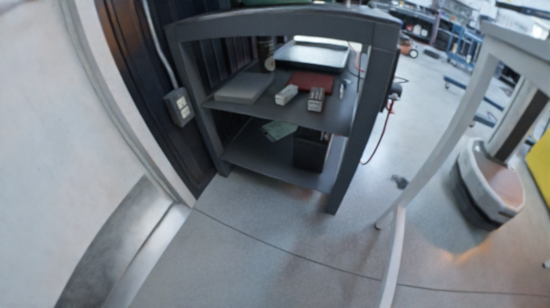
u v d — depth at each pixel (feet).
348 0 1.090
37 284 0.628
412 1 9.566
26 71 0.535
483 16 5.751
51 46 0.673
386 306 1.051
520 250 1.045
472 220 1.755
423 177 1.308
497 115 3.857
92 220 1.452
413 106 4.166
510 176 1.410
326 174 2.338
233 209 2.637
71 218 1.192
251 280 1.937
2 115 0.422
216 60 2.405
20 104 0.563
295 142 2.154
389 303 1.062
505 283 0.890
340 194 2.034
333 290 1.759
